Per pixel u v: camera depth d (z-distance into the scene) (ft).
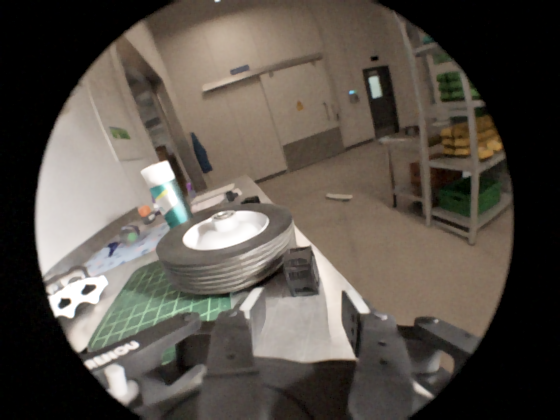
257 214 1.152
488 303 2.897
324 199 9.931
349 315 0.339
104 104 3.855
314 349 0.522
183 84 15.477
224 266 0.725
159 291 1.024
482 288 3.215
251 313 0.313
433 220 5.207
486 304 2.906
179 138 13.132
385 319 0.259
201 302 0.840
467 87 3.005
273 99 16.971
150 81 11.271
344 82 18.126
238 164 18.356
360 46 17.358
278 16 15.257
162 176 1.396
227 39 15.103
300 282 0.677
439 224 5.049
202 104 16.266
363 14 16.385
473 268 3.691
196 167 13.916
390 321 0.252
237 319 0.274
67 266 1.861
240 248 0.771
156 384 0.201
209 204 2.626
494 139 4.342
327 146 19.209
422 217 5.941
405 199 7.304
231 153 17.948
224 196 2.302
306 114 17.928
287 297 0.730
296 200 11.142
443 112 3.802
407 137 5.503
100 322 0.909
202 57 15.150
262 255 0.779
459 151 4.333
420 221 5.800
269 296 0.764
